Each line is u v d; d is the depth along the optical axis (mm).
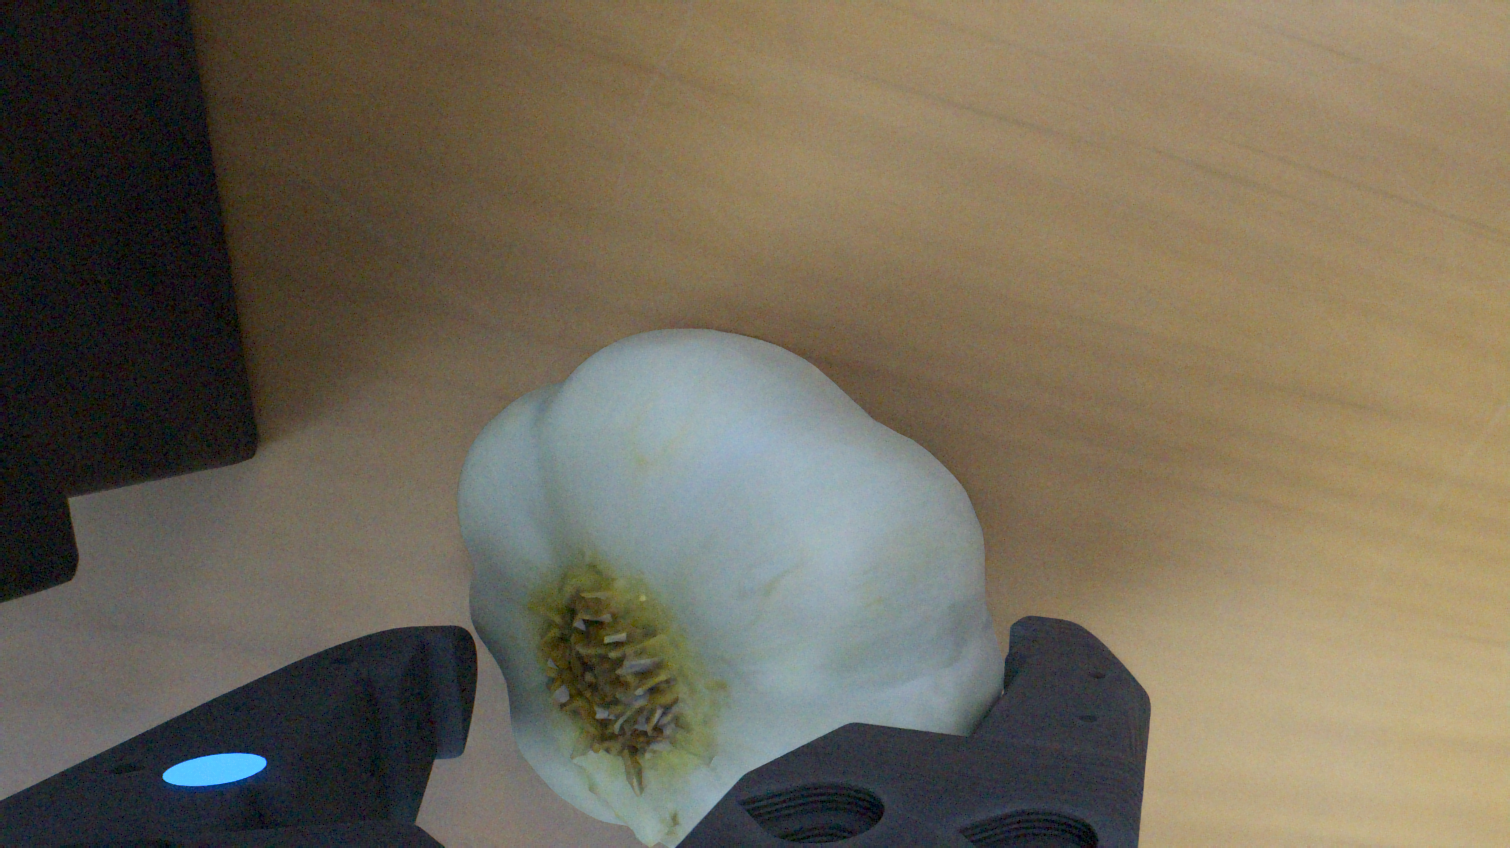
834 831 61
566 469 99
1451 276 150
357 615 123
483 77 117
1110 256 137
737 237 126
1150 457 143
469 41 116
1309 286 145
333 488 120
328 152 115
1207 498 146
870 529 99
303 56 113
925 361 134
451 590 125
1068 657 118
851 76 126
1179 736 151
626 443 97
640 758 105
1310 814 159
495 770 130
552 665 106
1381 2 141
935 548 103
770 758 101
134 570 117
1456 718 162
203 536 118
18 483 86
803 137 126
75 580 116
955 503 107
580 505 99
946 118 130
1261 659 152
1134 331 140
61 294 91
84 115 94
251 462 118
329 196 116
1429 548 156
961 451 137
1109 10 132
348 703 93
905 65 128
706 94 123
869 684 101
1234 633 151
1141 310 140
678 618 99
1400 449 152
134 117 100
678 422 98
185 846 52
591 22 119
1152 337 141
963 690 107
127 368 98
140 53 101
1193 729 152
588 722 105
